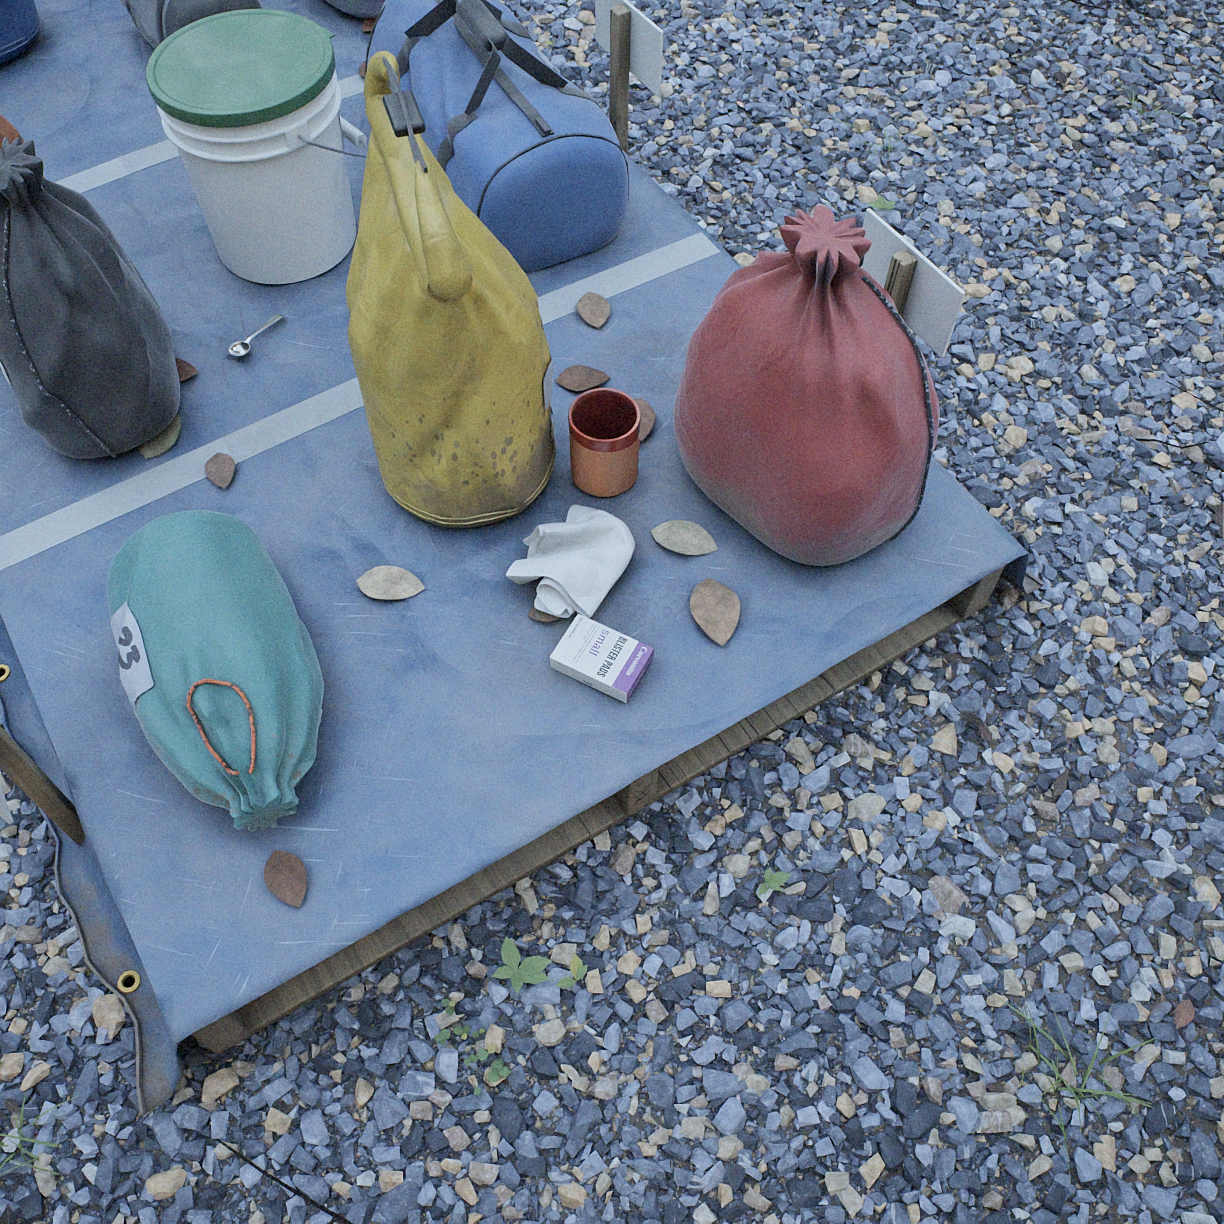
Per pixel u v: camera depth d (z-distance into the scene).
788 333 1.132
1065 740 1.373
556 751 1.199
